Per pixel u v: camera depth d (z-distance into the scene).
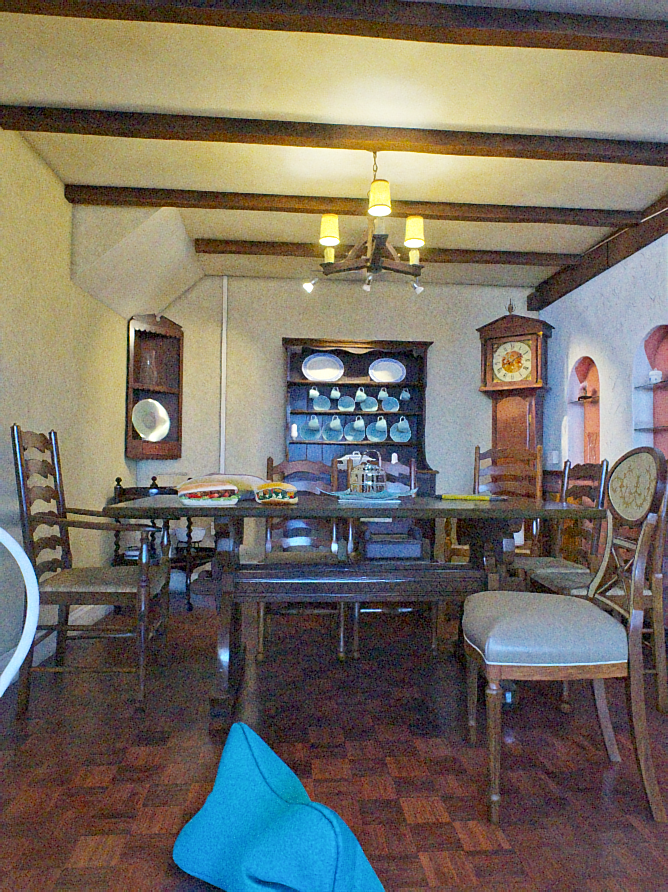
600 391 3.632
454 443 4.445
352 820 1.530
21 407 2.532
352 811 1.569
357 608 2.804
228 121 2.362
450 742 1.969
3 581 2.399
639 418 3.295
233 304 4.344
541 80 2.118
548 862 1.374
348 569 2.593
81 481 3.212
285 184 2.921
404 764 1.820
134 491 3.594
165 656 2.663
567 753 1.901
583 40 1.830
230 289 4.346
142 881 1.298
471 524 2.631
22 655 0.683
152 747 1.913
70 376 3.048
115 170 2.799
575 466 3.008
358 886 1.104
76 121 2.313
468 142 2.440
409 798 1.634
